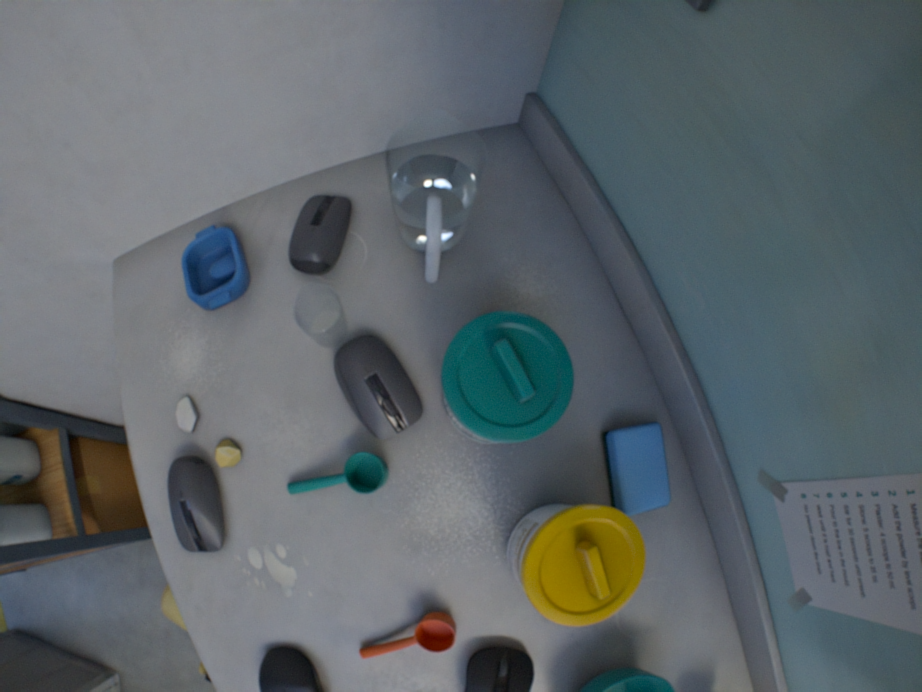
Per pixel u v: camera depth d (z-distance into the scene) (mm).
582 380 449
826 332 231
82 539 610
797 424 278
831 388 236
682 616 378
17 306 376
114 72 228
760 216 262
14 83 176
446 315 454
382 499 393
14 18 141
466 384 337
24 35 154
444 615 352
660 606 381
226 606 336
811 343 248
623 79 340
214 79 298
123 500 884
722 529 386
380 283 457
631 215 422
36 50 169
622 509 386
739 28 199
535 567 298
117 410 854
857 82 143
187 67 269
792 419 283
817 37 151
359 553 374
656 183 365
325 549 371
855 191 175
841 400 228
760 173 245
